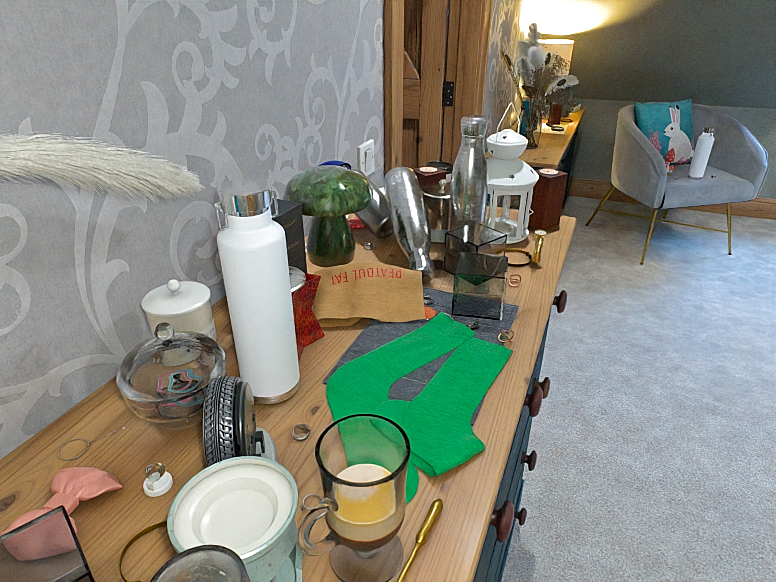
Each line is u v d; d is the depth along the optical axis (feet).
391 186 3.390
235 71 2.837
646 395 6.871
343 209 2.958
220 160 2.855
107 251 2.303
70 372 2.249
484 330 2.670
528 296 2.976
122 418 2.143
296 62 3.338
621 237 11.178
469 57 7.240
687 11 9.209
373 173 4.756
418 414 2.127
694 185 9.535
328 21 3.596
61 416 2.155
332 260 3.222
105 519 1.741
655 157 9.283
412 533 1.689
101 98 2.144
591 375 7.220
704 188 9.535
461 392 2.250
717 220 11.959
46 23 1.899
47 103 1.951
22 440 2.112
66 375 2.235
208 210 2.841
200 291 2.375
